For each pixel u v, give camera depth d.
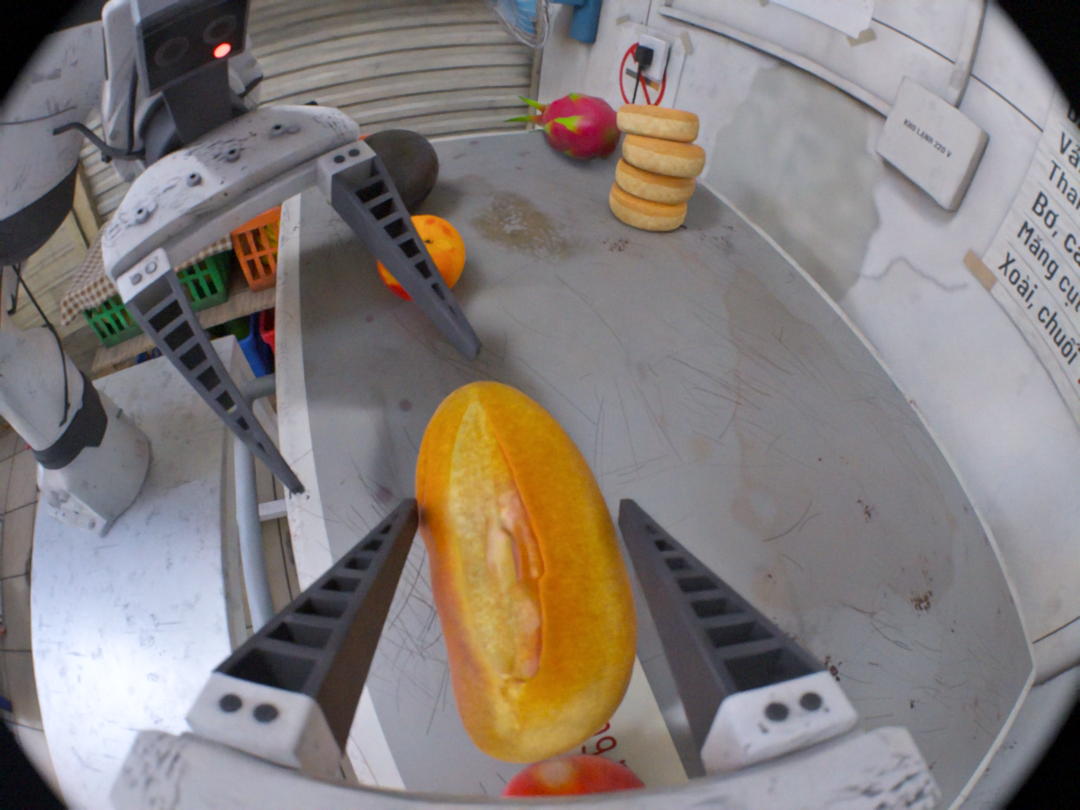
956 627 0.241
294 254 0.427
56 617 0.283
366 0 0.820
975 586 0.263
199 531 0.401
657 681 0.232
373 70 1.014
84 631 0.291
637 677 0.232
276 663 0.067
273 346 1.137
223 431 0.478
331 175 0.148
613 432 0.332
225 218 0.135
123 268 0.112
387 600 0.104
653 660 0.239
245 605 0.957
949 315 0.387
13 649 0.571
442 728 0.207
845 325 0.447
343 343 0.359
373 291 0.398
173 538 0.389
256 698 0.054
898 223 0.419
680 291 0.437
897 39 0.281
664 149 0.410
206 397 0.115
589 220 0.498
